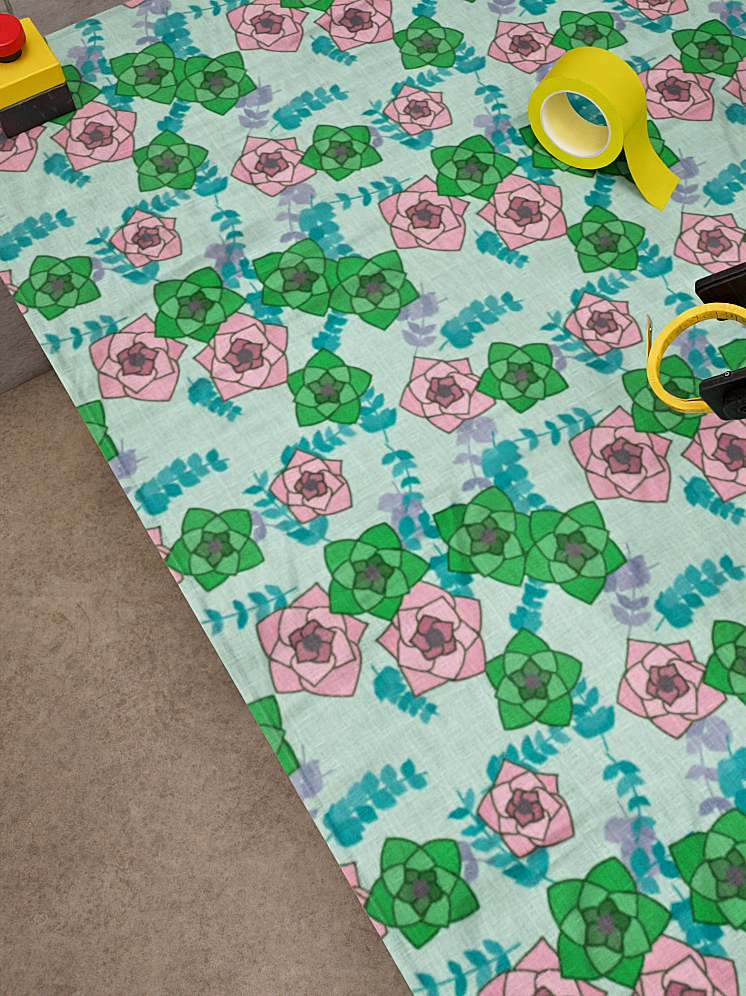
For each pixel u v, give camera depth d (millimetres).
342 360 790
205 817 1375
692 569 715
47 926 1317
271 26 946
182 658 1469
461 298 815
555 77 805
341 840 638
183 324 804
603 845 637
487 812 645
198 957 1301
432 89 912
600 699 676
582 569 716
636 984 603
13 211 853
